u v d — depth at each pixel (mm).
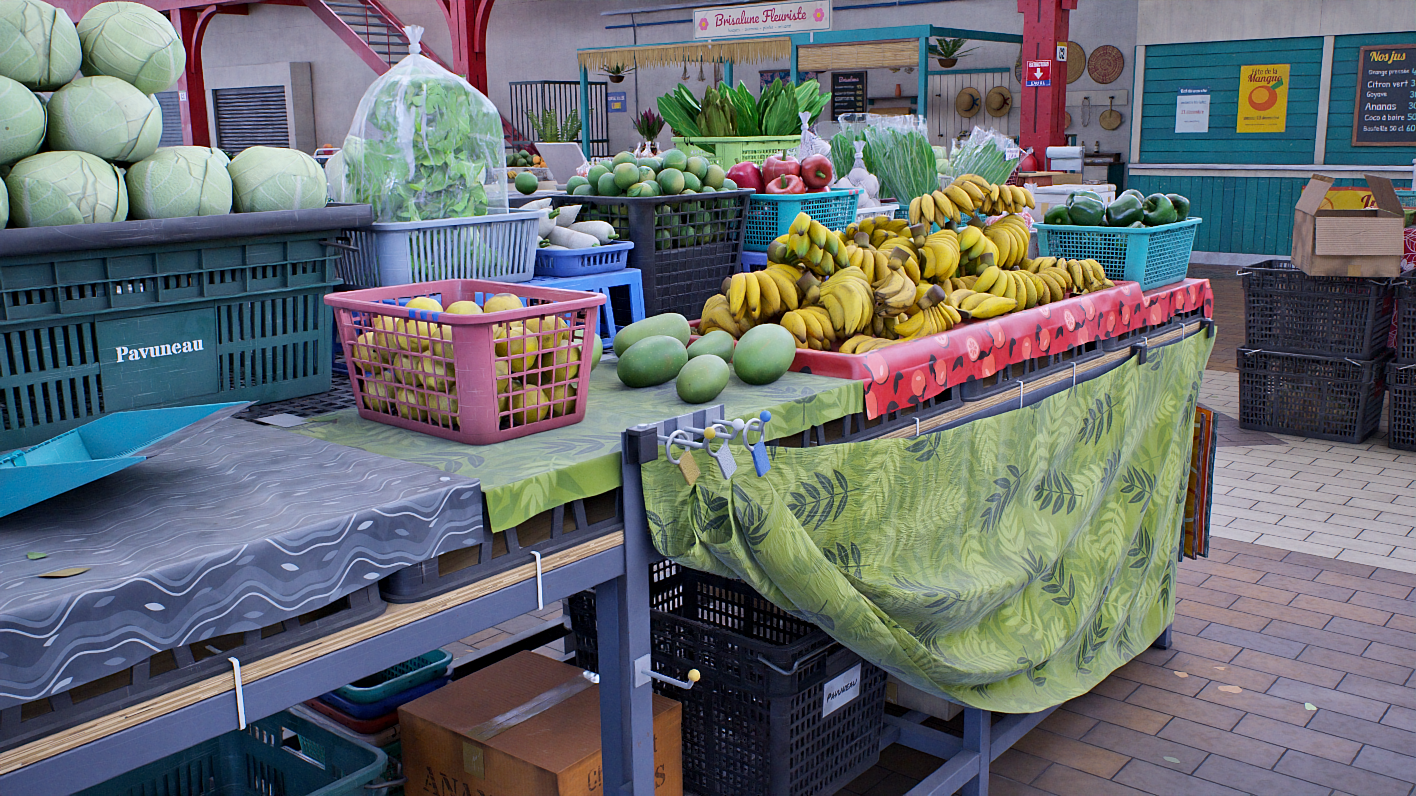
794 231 2193
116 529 1223
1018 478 2365
